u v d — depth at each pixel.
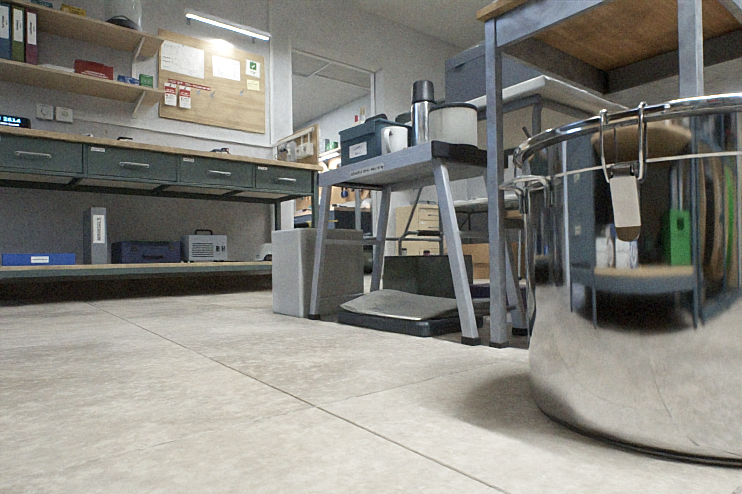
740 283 0.455
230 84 3.604
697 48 0.768
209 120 3.499
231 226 3.600
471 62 1.562
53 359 1.033
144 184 2.902
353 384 0.789
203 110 3.473
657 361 0.482
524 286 1.881
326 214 1.576
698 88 0.768
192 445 0.539
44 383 0.829
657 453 0.490
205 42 3.491
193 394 0.745
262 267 3.037
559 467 0.469
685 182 0.469
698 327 0.465
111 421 0.625
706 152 0.461
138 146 2.568
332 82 6.258
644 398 0.489
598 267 0.520
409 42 4.785
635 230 0.489
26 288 2.806
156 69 3.288
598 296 0.520
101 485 0.446
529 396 0.706
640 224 0.487
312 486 0.437
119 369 0.926
